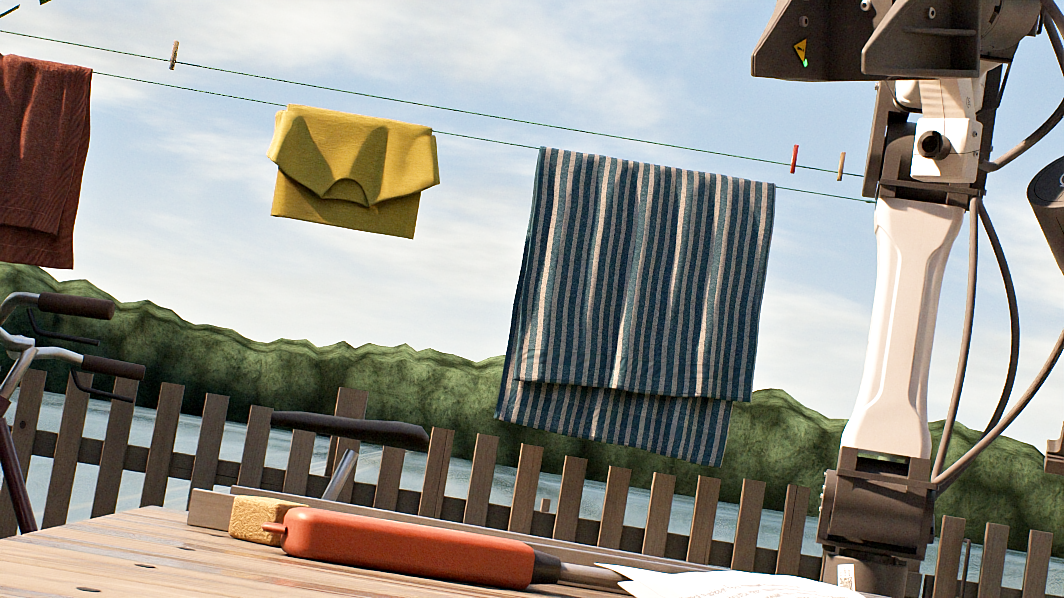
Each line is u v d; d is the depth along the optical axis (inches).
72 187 177.74
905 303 51.08
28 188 176.31
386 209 178.80
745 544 186.60
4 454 114.05
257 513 30.90
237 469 185.00
